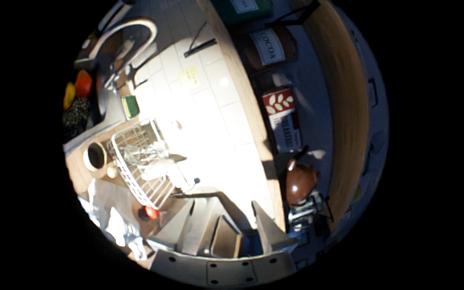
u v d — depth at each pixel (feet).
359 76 0.511
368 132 0.552
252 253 5.392
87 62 0.741
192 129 1.654
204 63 1.393
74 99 0.726
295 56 0.748
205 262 0.174
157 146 1.852
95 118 1.223
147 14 1.227
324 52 0.923
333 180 1.398
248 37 0.734
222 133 1.601
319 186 1.636
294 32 1.112
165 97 1.593
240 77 0.663
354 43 0.388
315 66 1.192
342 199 0.979
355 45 0.390
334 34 0.572
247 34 0.749
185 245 0.891
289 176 1.103
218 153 1.691
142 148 1.617
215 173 1.797
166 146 1.814
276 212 0.907
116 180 1.049
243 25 1.207
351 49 0.458
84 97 0.910
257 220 0.433
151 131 1.792
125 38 1.403
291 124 0.835
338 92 0.973
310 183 0.990
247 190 1.804
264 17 0.763
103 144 1.026
